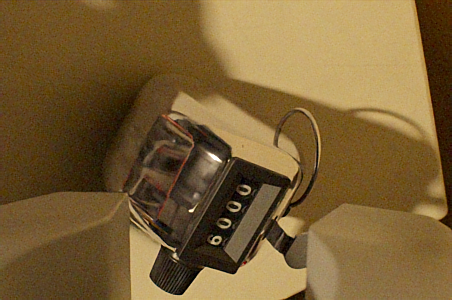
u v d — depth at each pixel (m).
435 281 0.097
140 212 0.213
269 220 0.216
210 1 0.238
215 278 0.282
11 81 0.227
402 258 0.106
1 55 0.223
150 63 0.240
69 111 0.237
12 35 0.221
